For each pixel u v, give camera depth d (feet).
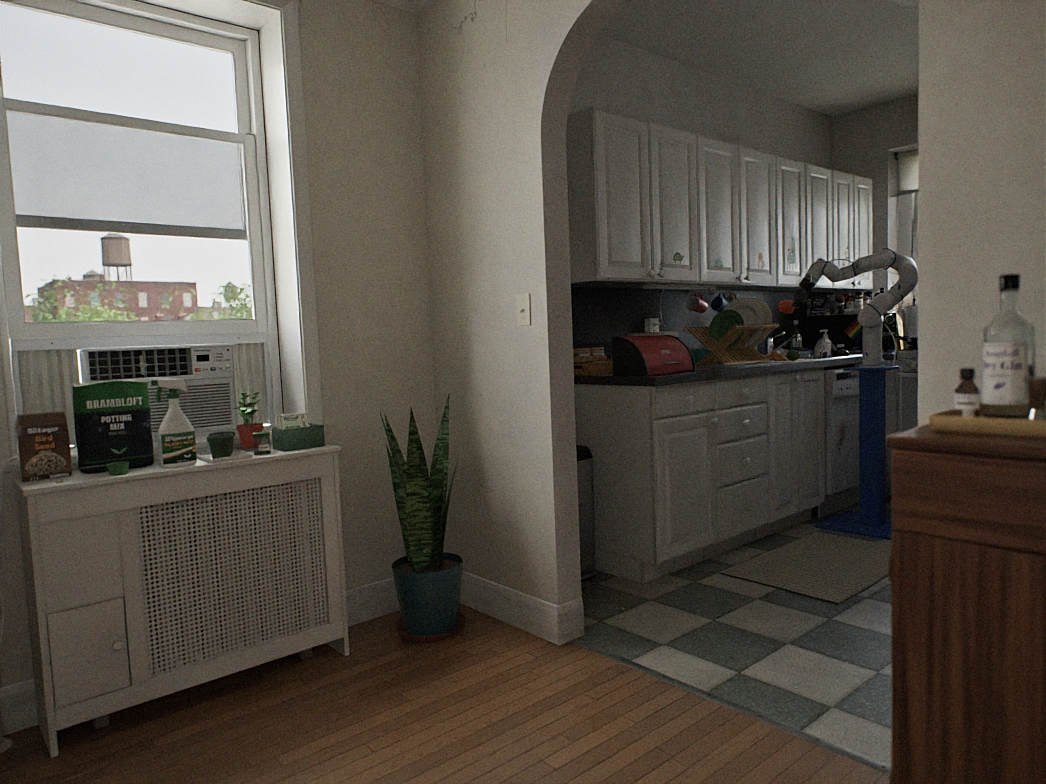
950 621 4.002
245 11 8.415
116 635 6.792
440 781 5.903
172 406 7.143
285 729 6.805
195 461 7.284
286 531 8.101
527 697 7.229
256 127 8.955
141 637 6.934
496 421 9.018
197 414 8.337
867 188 16.207
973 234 4.886
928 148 5.053
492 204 8.737
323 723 6.886
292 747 6.493
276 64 8.618
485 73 8.639
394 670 7.945
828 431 13.248
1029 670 3.732
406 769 6.089
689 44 12.525
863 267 12.327
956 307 5.000
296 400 8.961
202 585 7.525
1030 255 4.651
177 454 7.130
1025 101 4.605
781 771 5.856
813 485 12.990
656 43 12.425
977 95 4.803
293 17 8.497
